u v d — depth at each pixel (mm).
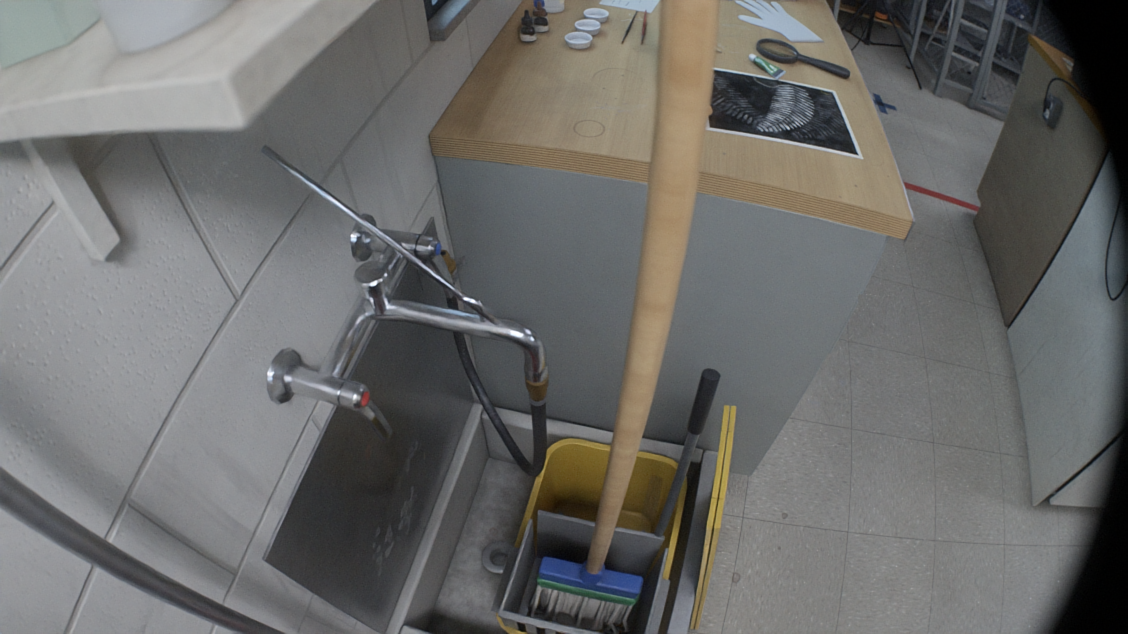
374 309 609
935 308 1581
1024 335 1336
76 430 336
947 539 1124
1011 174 1456
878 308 1616
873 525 1209
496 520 1337
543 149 783
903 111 2305
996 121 2270
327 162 597
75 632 325
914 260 1718
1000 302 1533
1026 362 1301
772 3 1073
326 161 595
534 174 823
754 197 722
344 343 595
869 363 1502
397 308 603
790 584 1169
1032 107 1243
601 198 817
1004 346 1438
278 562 617
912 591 1070
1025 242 1362
